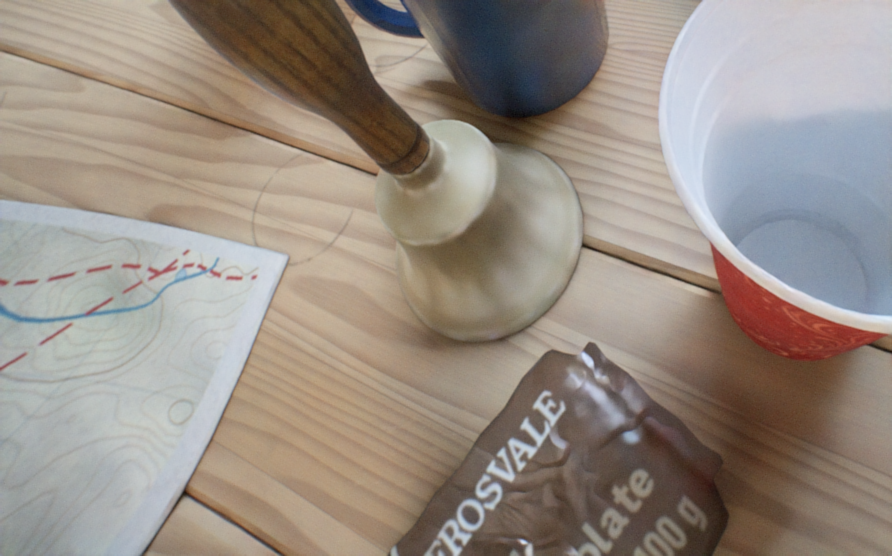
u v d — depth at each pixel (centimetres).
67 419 23.5
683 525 16.3
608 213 22.0
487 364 20.6
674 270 20.6
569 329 20.4
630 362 19.5
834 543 16.1
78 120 31.7
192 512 21.1
